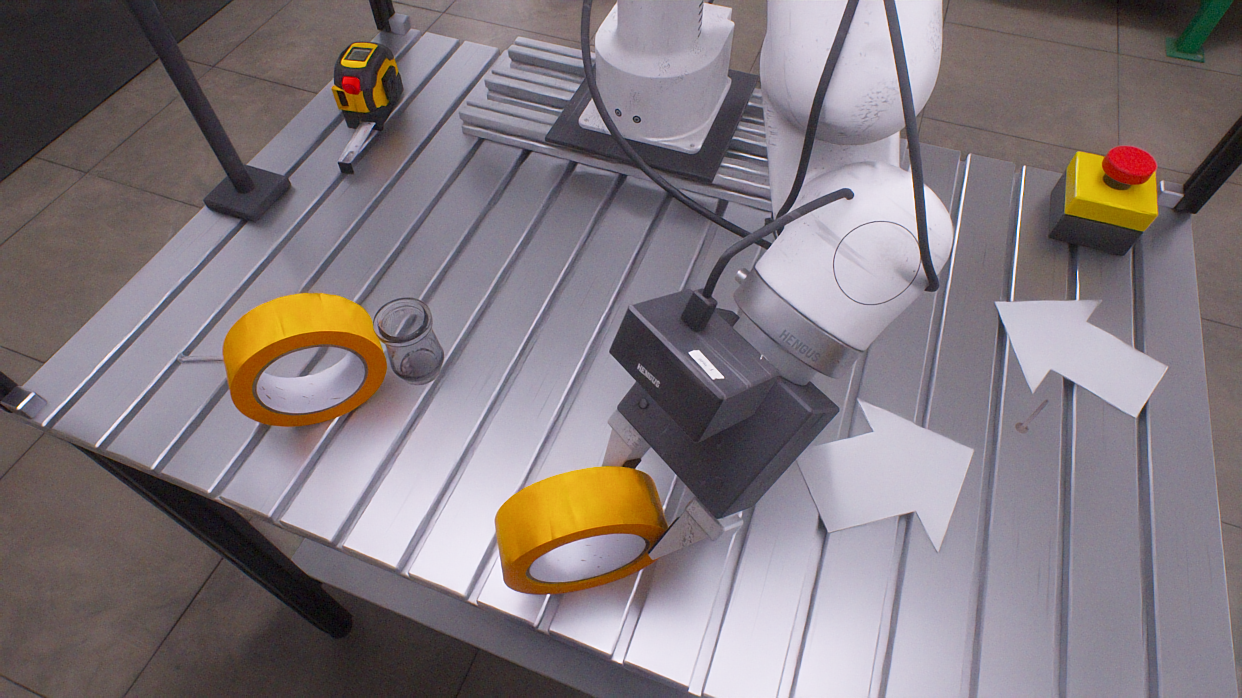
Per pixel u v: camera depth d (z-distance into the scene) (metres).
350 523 0.549
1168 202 0.716
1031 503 0.543
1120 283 0.665
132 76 2.124
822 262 0.367
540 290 0.666
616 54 0.688
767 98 0.412
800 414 0.384
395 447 0.581
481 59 0.876
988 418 0.586
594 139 0.732
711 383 0.317
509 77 0.811
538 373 0.613
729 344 0.344
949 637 0.488
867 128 0.341
